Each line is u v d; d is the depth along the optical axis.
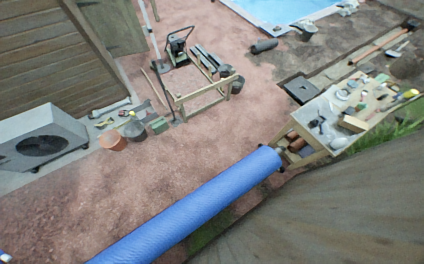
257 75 3.082
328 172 1.277
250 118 2.586
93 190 2.054
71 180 2.119
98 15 2.659
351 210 0.626
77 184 2.092
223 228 1.832
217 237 1.689
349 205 0.663
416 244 0.353
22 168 2.003
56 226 1.857
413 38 3.644
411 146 0.781
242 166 1.554
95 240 1.783
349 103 1.654
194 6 4.491
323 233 0.603
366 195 0.653
